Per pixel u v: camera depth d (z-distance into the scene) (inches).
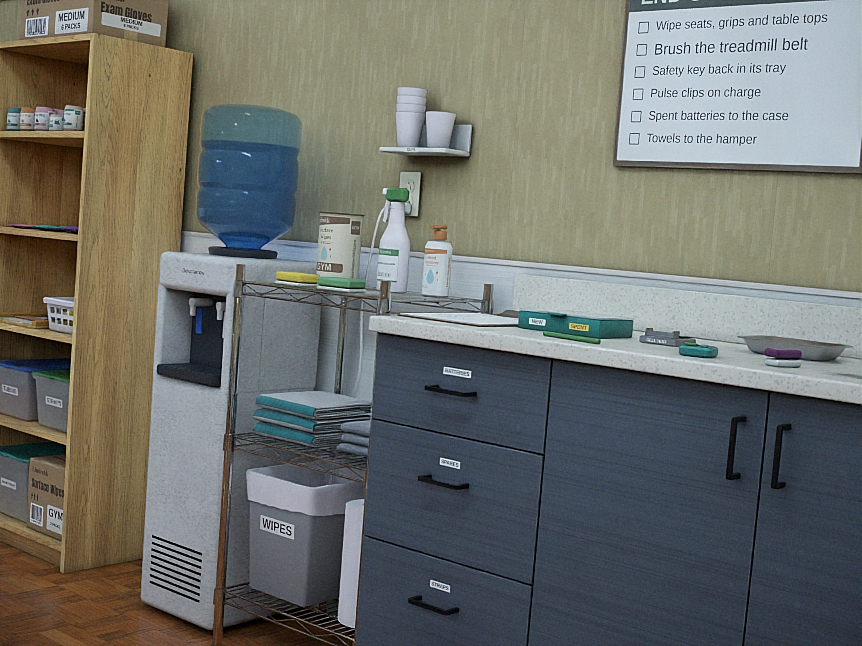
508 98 114.10
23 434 154.14
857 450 72.28
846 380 72.65
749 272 98.40
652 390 81.38
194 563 120.59
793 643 74.90
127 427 141.03
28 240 151.80
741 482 77.19
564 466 85.98
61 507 138.08
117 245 137.25
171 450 122.86
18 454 146.81
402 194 113.41
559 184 110.41
